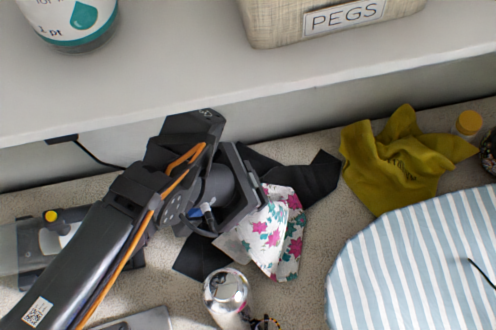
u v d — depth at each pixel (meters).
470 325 0.866
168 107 0.520
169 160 0.661
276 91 0.533
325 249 1.033
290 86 0.529
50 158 1.039
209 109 0.725
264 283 1.014
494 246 0.910
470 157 1.089
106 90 0.526
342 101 1.063
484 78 1.092
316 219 1.055
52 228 0.909
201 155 0.639
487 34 0.533
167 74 0.530
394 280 0.896
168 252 1.042
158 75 0.530
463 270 0.898
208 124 0.670
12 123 0.517
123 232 0.603
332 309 0.883
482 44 0.530
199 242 1.046
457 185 1.069
